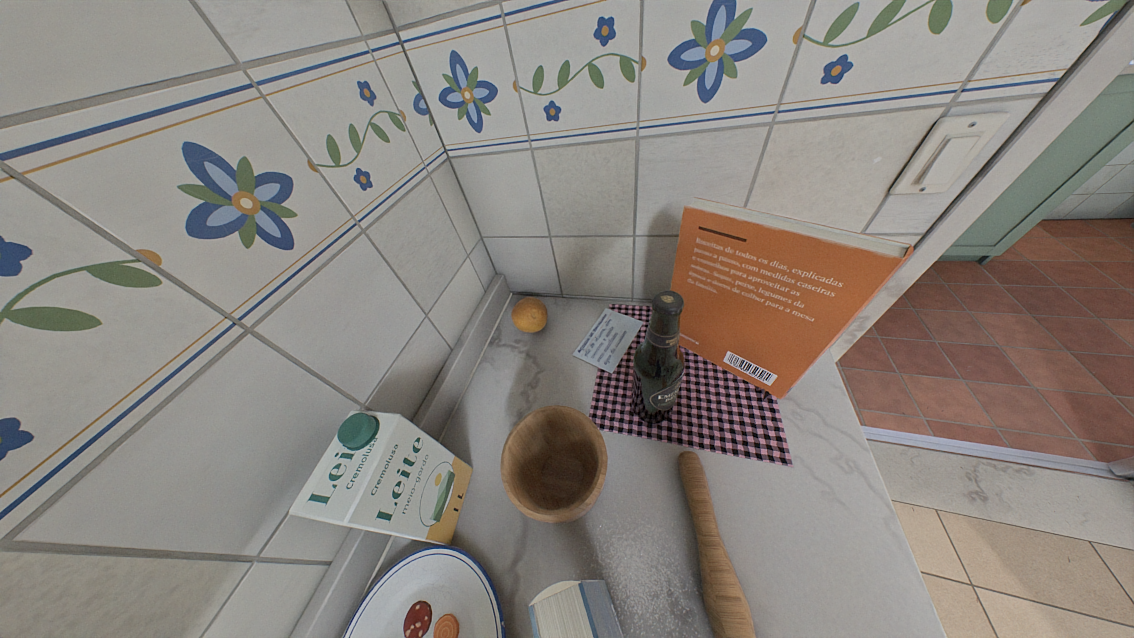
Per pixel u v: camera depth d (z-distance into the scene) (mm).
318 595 313
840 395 406
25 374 159
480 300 593
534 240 550
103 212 178
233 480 246
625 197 443
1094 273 1386
